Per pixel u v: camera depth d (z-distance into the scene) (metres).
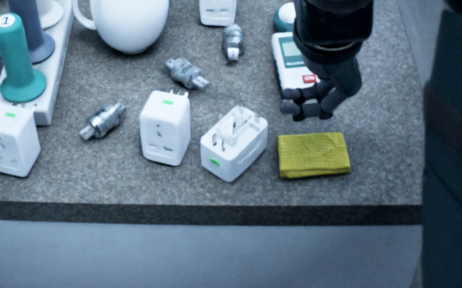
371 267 0.882
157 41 1.039
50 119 0.937
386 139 0.866
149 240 0.883
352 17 0.634
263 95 0.942
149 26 0.969
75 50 1.043
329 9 0.607
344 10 0.604
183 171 0.865
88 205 0.847
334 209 0.811
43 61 0.986
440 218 0.288
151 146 0.865
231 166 0.826
